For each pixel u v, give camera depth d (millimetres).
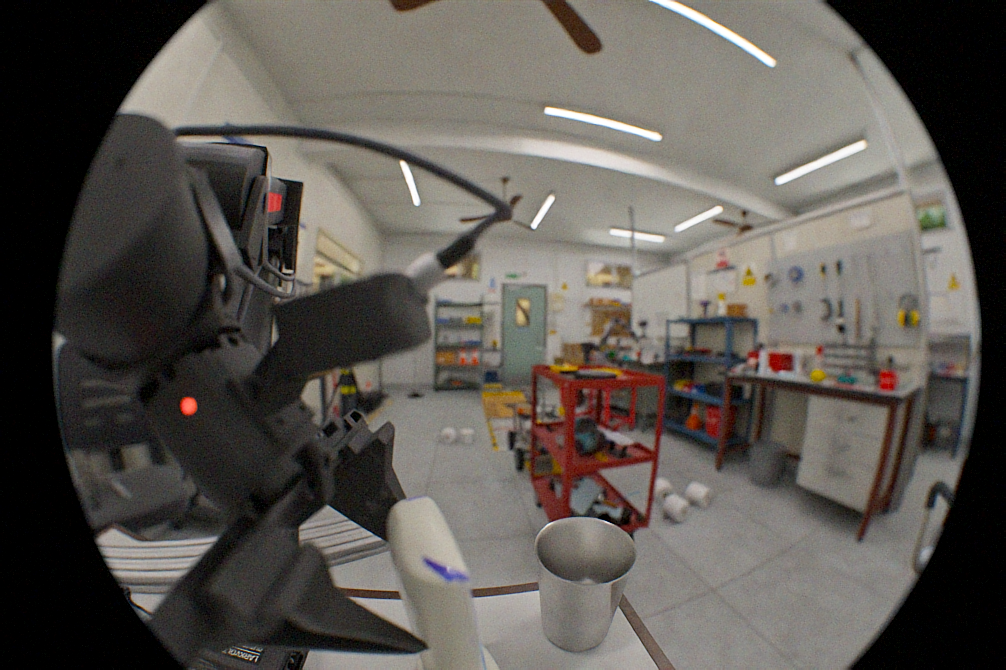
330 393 3054
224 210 92
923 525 280
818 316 1467
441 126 2211
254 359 95
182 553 141
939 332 1299
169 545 141
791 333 1691
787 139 1831
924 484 823
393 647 82
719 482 1648
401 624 165
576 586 139
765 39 959
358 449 143
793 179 2416
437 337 5363
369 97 1799
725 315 2039
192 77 678
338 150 2088
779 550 907
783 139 1851
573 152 2441
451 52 1465
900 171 727
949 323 1170
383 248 5040
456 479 1858
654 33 1202
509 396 4263
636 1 993
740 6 804
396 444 2434
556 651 149
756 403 2010
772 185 2671
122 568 82
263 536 58
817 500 1180
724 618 659
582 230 5039
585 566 199
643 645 146
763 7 739
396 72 1587
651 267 6163
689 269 2808
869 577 523
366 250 4169
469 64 1588
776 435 1789
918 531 549
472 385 5122
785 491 1372
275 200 208
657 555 1068
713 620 665
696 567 948
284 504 78
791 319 1688
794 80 1175
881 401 781
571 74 1674
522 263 5623
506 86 1825
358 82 1614
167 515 462
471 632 88
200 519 936
